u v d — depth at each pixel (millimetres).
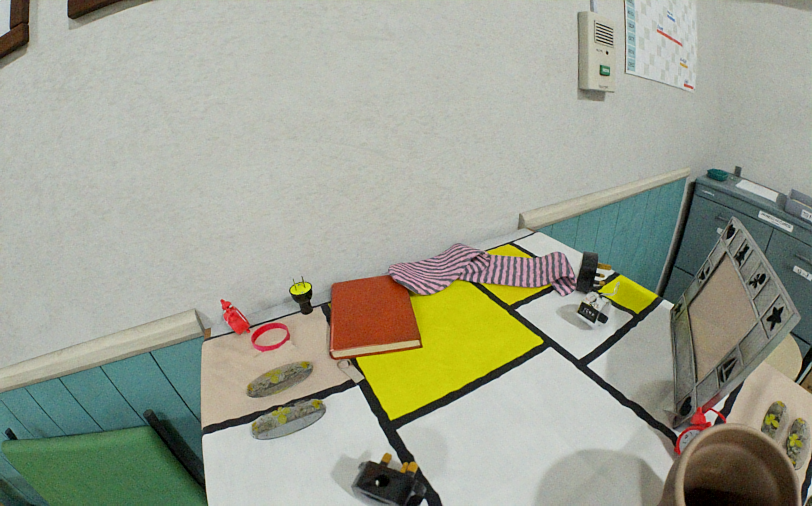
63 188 268
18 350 269
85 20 200
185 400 468
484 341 390
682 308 352
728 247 282
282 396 325
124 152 303
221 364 364
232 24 308
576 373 328
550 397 304
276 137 400
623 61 654
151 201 346
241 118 367
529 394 312
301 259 489
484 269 521
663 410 251
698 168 1192
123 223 334
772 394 218
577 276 453
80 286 321
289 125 402
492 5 452
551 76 569
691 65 843
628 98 716
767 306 172
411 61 440
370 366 365
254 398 320
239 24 312
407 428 289
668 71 770
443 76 473
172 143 334
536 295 463
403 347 385
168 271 391
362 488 189
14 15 117
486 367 351
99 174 293
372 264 554
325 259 509
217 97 341
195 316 422
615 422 262
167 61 288
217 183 385
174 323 407
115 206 320
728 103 1118
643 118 786
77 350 330
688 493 157
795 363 530
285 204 444
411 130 488
